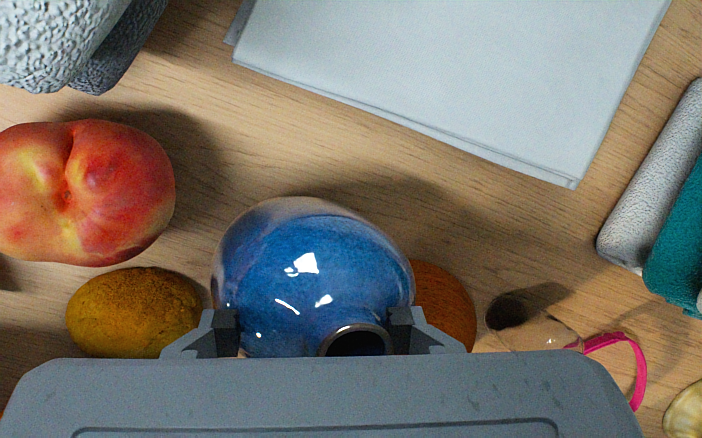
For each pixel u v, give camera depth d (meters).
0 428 0.176
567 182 0.403
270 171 0.361
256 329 0.262
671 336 0.511
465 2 0.340
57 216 0.265
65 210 0.269
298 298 0.255
